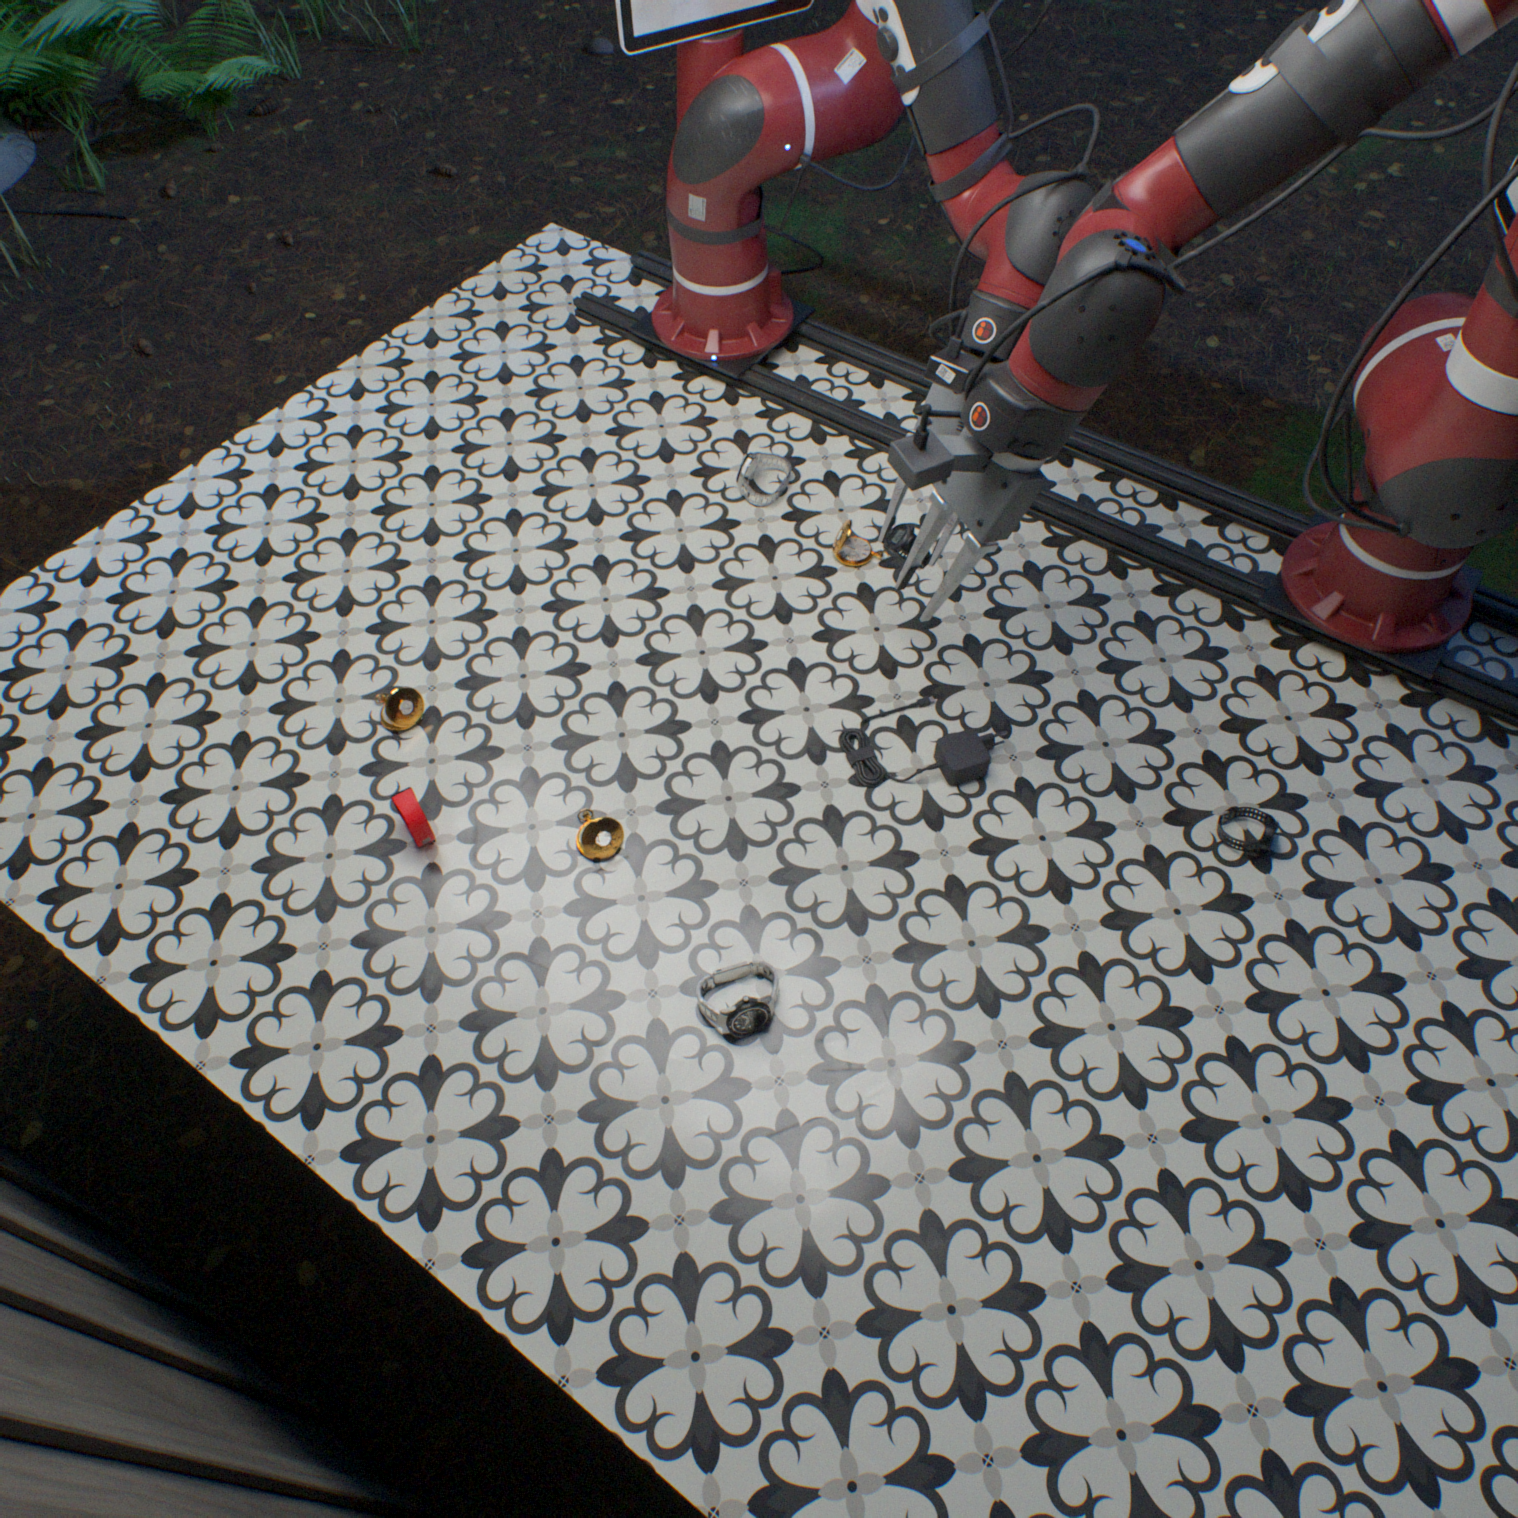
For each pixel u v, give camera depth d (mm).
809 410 1636
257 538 1517
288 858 1230
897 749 1302
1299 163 949
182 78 3372
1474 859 1208
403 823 1254
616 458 1601
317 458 1609
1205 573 1413
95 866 1229
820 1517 882
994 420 989
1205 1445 906
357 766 1300
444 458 1606
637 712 1339
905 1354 946
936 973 1141
